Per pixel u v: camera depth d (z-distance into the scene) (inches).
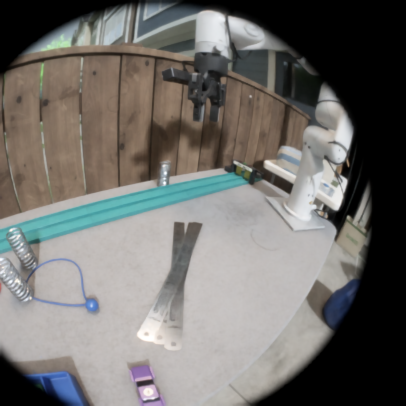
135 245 16.11
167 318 10.61
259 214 21.38
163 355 8.53
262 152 51.48
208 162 41.13
